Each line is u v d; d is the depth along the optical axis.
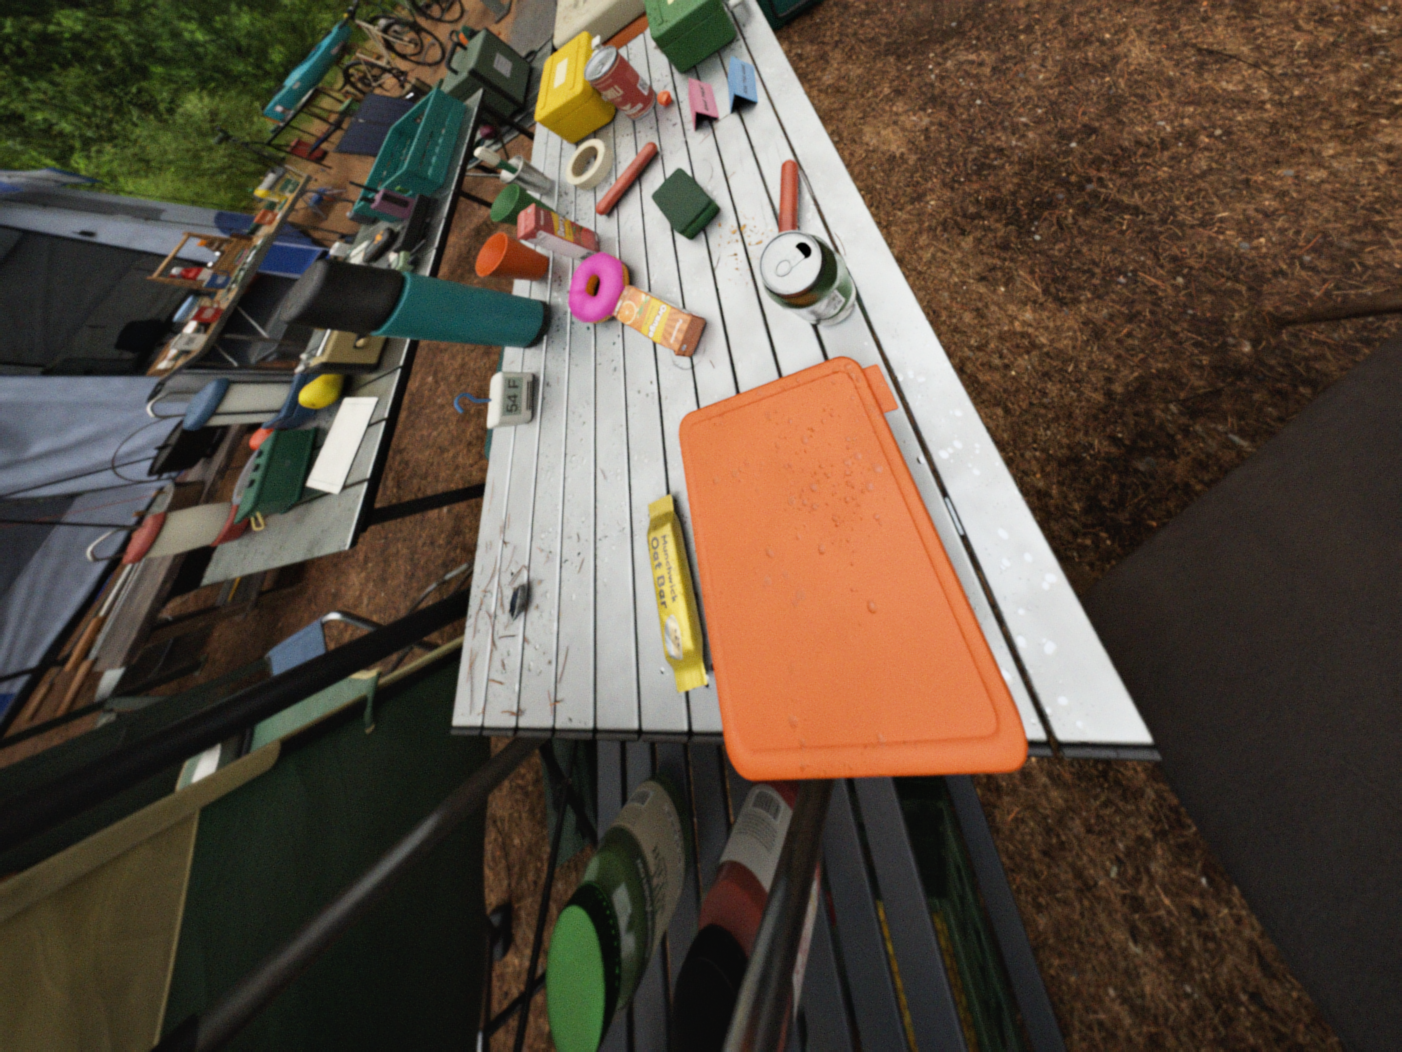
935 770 0.173
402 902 0.452
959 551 0.242
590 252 0.539
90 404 2.761
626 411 0.416
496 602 0.393
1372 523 0.291
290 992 0.368
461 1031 0.455
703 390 0.377
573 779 0.842
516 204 0.578
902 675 0.192
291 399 0.806
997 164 0.995
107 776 0.278
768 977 0.173
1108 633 0.382
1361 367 0.420
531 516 0.415
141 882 0.354
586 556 0.363
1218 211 0.751
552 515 0.401
